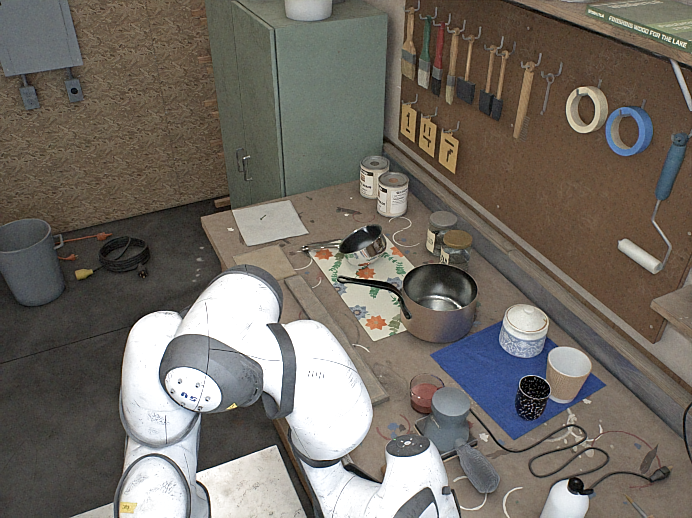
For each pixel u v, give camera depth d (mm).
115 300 3086
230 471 1309
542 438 1384
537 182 1633
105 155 3434
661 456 1342
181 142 3596
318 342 718
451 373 1544
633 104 1284
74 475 2263
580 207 1509
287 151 2222
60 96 3156
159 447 816
